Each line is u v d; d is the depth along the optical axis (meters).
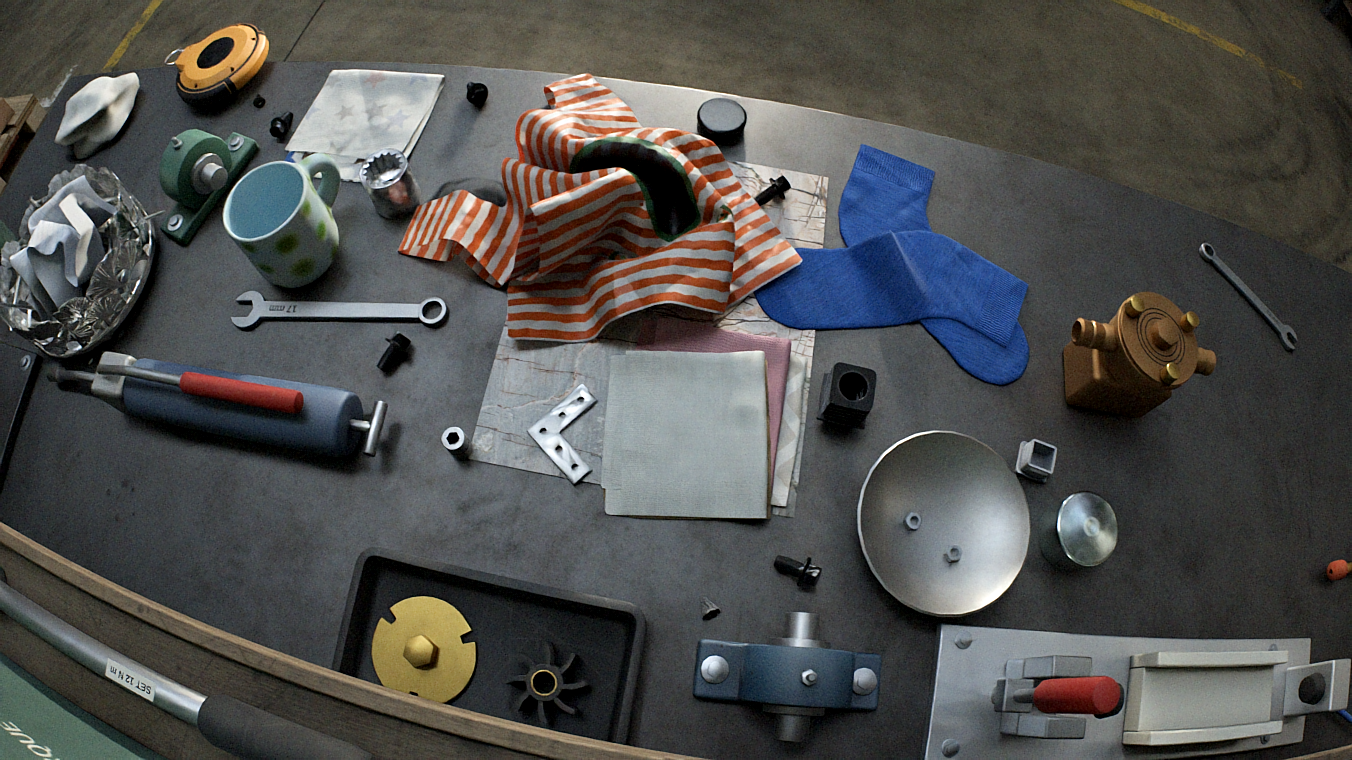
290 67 0.754
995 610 0.541
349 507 0.562
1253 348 0.639
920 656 0.527
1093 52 2.071
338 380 0.604
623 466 0.569
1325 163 1.993
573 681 0.515
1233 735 0.438
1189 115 1.994
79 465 0.563
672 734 0.504
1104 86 2.006
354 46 1.981
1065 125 1.921
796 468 0.582
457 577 0.524
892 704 0.513
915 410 0.605
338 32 2.010
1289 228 1.839
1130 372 0.527
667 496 0.563
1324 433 0.602
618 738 0.480
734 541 0.561
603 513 0.567
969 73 1.979
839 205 0.680
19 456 0.562
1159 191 1.847
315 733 0.333
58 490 0.552
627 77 1.919
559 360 0.614
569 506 0.569
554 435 0.584
